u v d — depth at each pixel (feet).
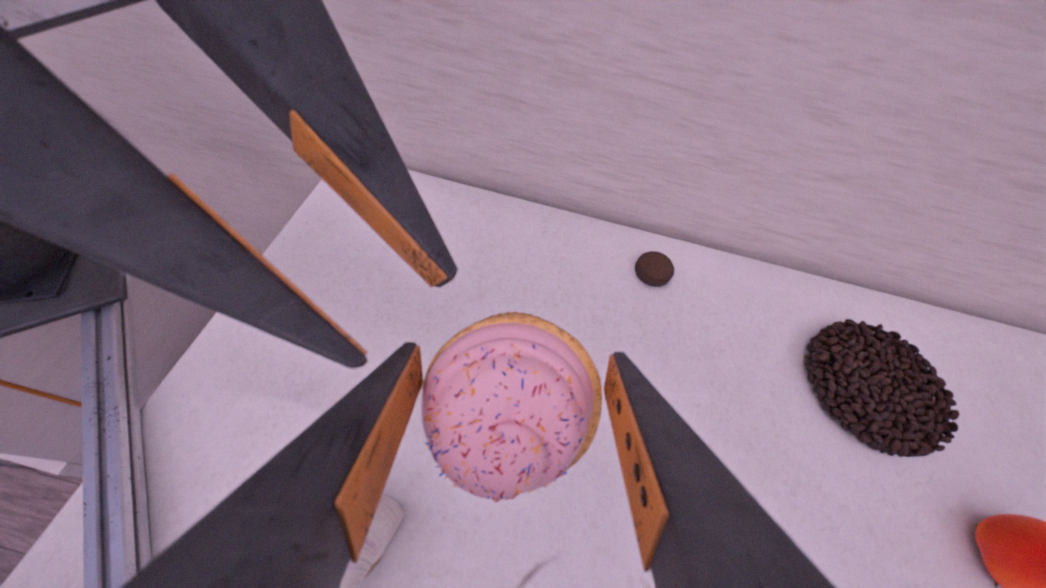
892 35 0.774
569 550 0.839
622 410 0.347
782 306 1.243
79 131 0.239
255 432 0.892
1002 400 1.151
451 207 1.308
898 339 1.146
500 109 1.125
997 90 0.807
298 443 0.272
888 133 0.928
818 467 0.990
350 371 0.987
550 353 0.381
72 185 0.235
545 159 1.236
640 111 1.029
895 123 0.906
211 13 0.287
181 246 0.259
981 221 1.057
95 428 0.805
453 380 0.358
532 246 1.259
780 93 0.911
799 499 0.945
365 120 0.334
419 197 0.352
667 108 1.005
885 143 0.948
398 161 0.346
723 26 0.829
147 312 2.073
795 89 0.897
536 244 1.265
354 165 0.326
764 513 0.243
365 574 0.683
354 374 0.985
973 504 0.984
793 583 0.205
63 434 1.834
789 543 0.226
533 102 1.082
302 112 0.311
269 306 0.281
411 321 1.077
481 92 1.094
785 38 0.820
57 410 1.784
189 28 0.317
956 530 0.947
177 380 0.932
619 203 1.316
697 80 0.931
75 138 0.238
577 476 0.917
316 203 1.254
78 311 0.912
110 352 0.884
